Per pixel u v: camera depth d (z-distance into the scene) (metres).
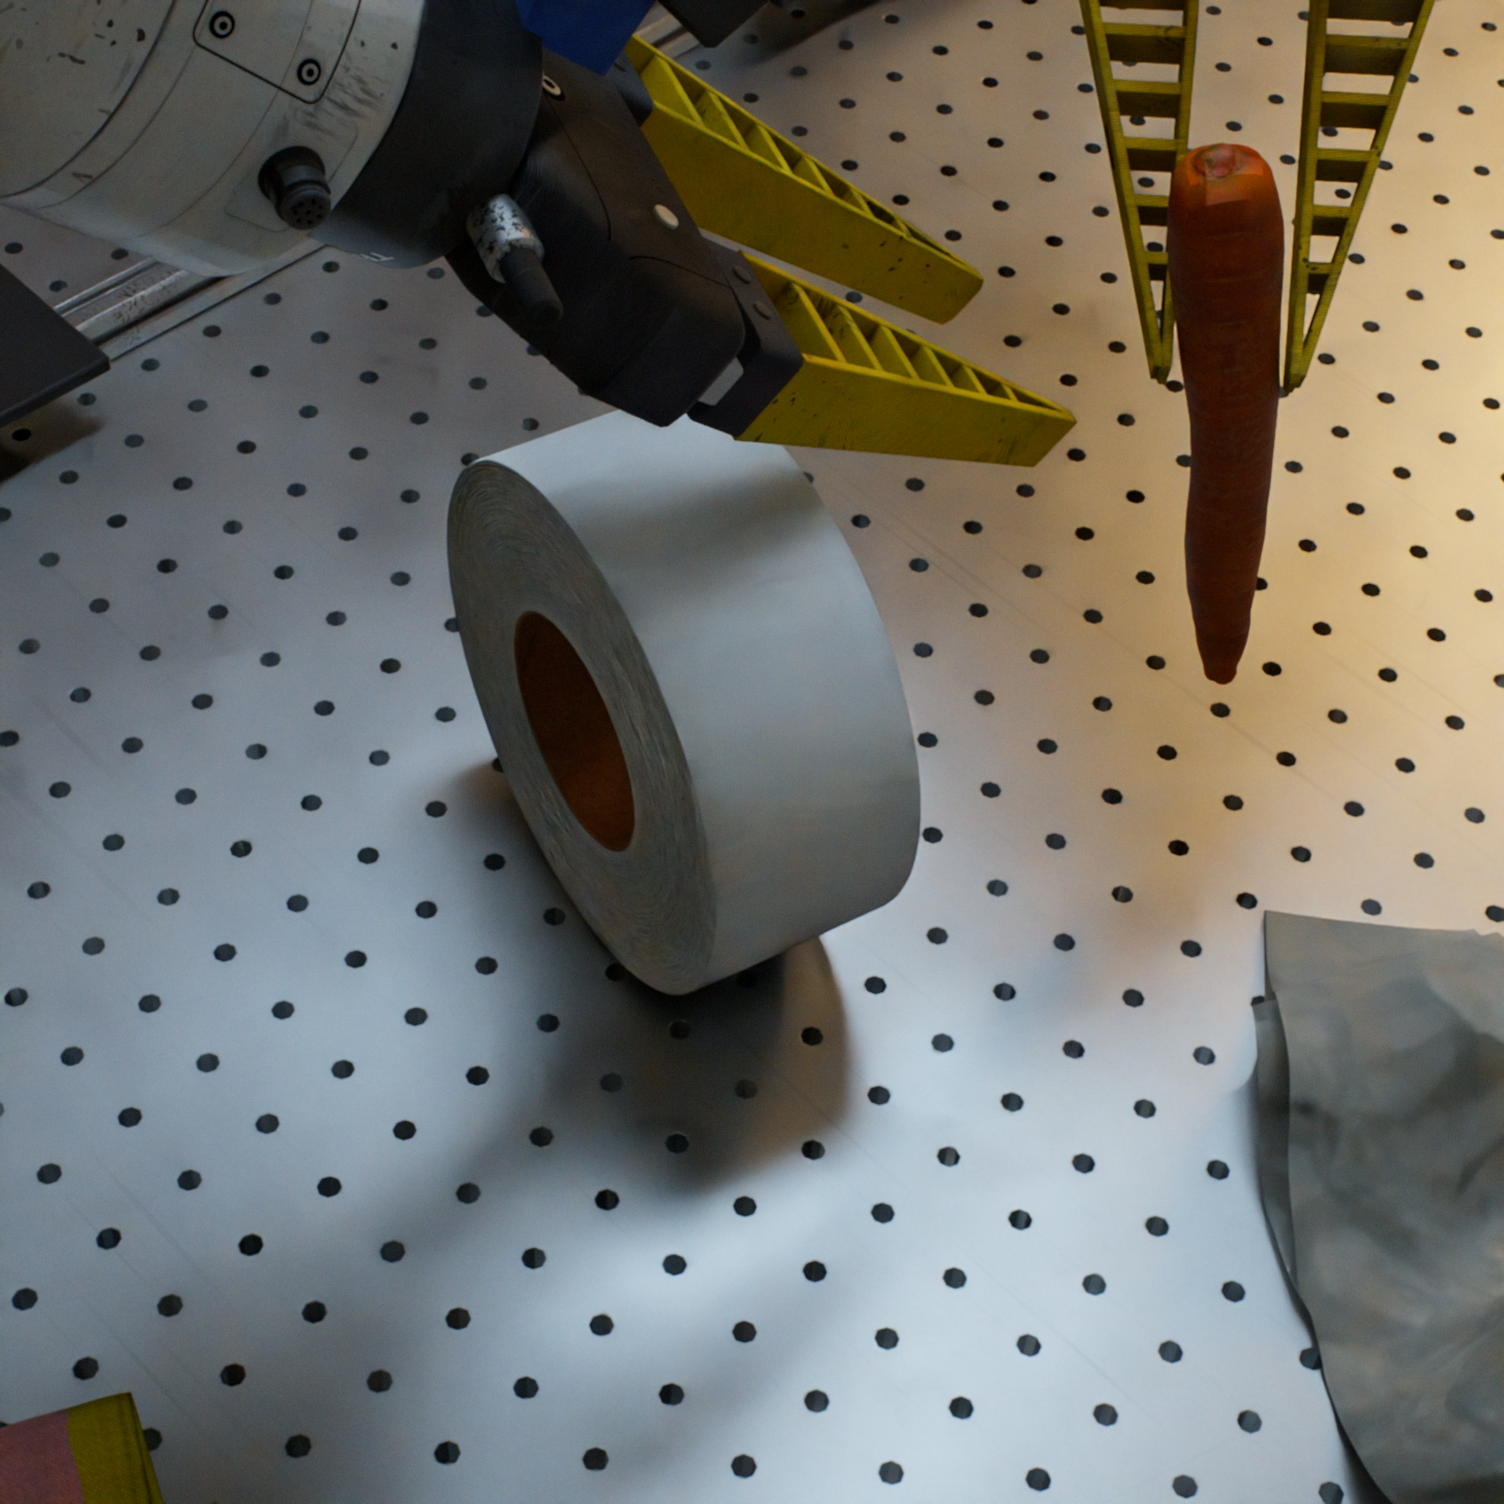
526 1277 0.685
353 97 0.453
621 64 0.569
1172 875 0.778
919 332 0.921
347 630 0.821
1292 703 0.823
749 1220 0.699
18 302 0.866
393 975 0.741
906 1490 0.654
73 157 0.440
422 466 0.867
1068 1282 0.693
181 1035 0.725
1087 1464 0.661
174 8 0.427
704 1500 0.650
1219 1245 0.702
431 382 0.892
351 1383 0.664
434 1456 0.653
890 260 0.633
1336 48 0.681
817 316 0.549
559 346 0.505
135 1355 0.666
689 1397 0.667
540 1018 0.737
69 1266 0.680
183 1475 0.647
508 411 0.885
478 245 0.496
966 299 0.655
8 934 0.743
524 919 0.756
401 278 0.924
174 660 0.809
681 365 0.507
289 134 0.451
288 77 0.444
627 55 0.593
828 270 0.628
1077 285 0.941
